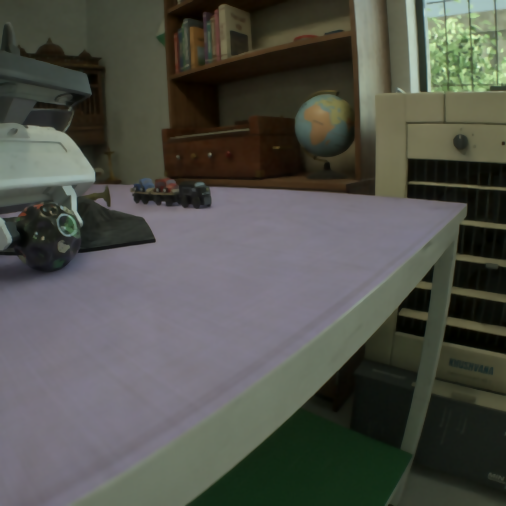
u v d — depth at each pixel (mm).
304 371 174
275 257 310
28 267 314
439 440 763
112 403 130
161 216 545
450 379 791
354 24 874
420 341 824
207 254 330
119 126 2259
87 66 2101
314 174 1094
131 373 151
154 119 2000
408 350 849
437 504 734
